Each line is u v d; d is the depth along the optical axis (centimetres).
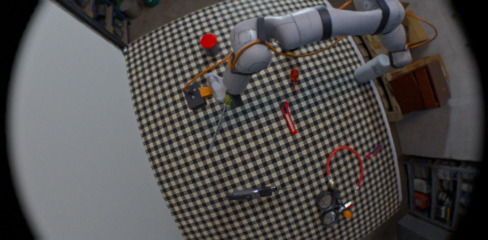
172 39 72.9
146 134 69.6
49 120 23.6
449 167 79.7
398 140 156.8
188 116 70.2
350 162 68.8
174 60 72.1
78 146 32.6
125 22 153.6
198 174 68.5
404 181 152.9
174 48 72.5
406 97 100.3
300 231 66.5
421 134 119.0
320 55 72.4
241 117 70.2
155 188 64.9
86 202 28.4
